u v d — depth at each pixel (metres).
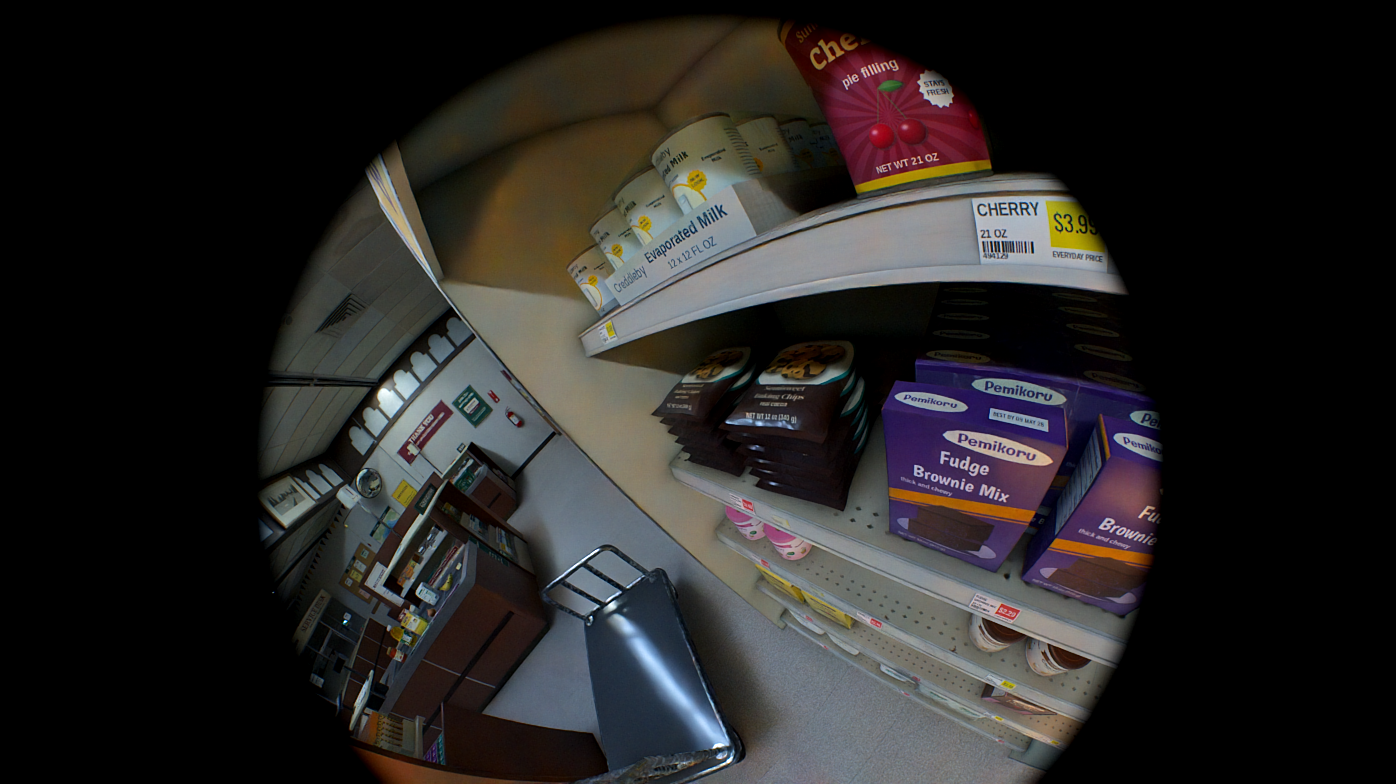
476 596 1.578
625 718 1.025
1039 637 0.154
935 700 0.636
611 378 0.519
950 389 0.169
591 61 0.156
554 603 1.368
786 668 1.152
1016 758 0.357
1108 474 0.075
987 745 0.489
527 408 5.582
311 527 2.086
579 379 0.481
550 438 6.071
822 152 0.210
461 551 1.905
